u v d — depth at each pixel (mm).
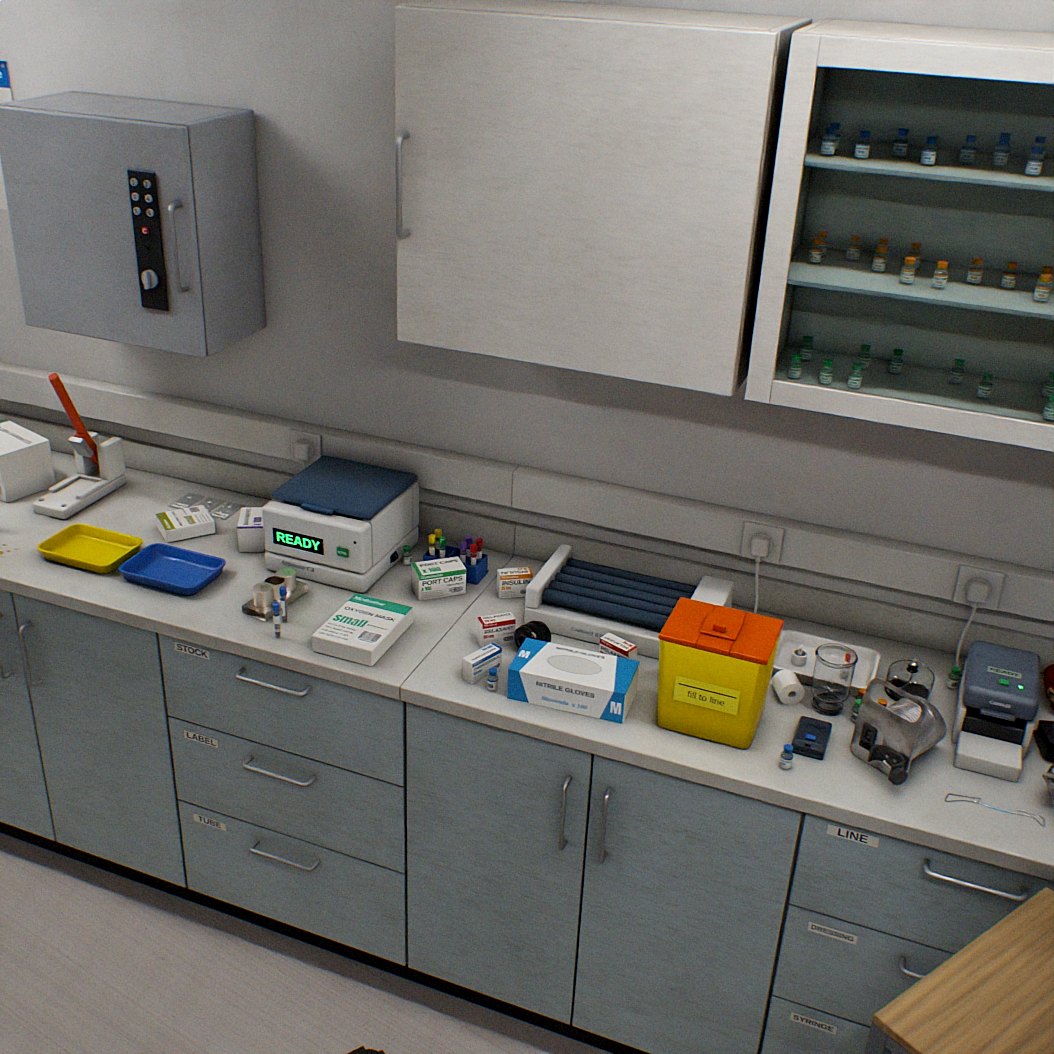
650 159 2073
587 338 2255
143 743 2810
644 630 2523
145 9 2697
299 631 2570
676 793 2273
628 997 2544
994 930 1906
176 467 3198
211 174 2589
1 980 2848
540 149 2140
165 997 2819
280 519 2712
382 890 2702
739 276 2098
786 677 2387
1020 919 1929
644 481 2706
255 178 2742
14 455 3031
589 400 2675
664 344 2202
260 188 2773
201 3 2639
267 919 3000
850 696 2421
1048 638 2488
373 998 2836
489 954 2654
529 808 2431
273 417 3013
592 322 2238
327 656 2489
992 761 2196
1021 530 2426
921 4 2112
